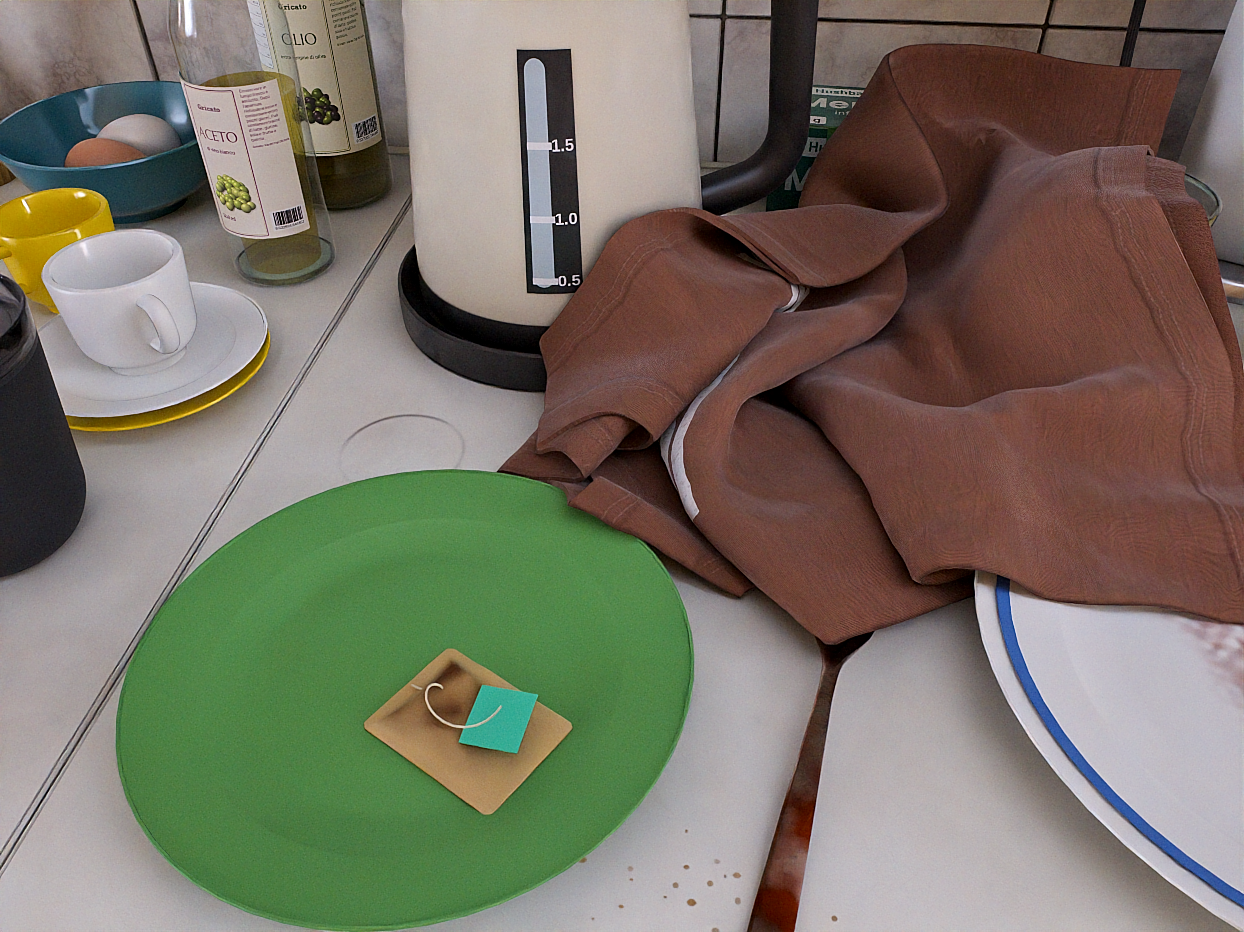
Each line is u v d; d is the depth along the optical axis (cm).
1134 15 53.1
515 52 42.7
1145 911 30.9
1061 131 57.2
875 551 39.4
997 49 56.9
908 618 38.0
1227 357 43.7
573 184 45.9
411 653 37.5
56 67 72.7
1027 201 47.5
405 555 41.3
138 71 72.1
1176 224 43.6
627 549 40.3
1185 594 38.7
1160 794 31.9
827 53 65.7
